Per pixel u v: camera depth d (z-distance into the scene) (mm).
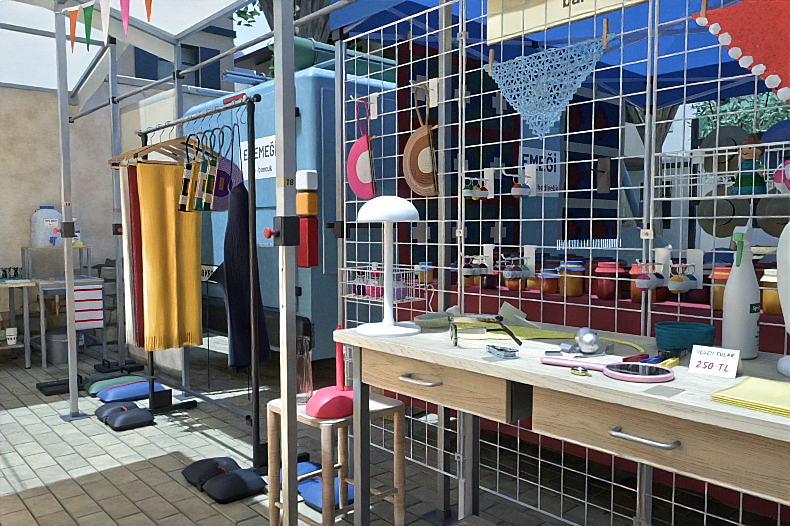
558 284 2505
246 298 2605
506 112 3663
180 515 2233
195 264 3155
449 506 2202
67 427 3223
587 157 4264
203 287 4525
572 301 2243
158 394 3435
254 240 2509
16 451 2890
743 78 4331
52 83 4973
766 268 2064
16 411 3505
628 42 3393
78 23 4232
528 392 1252
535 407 1159
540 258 2750
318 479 2463
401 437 1979
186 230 3131
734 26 1361
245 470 2446
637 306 2064
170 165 3075
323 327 3617
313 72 3538
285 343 1734
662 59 4580
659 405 952
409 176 2049
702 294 2101
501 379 1215
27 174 5017
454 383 1308
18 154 4971
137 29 3526
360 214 1513
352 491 2313
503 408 1215
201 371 4470
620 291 2215
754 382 978
